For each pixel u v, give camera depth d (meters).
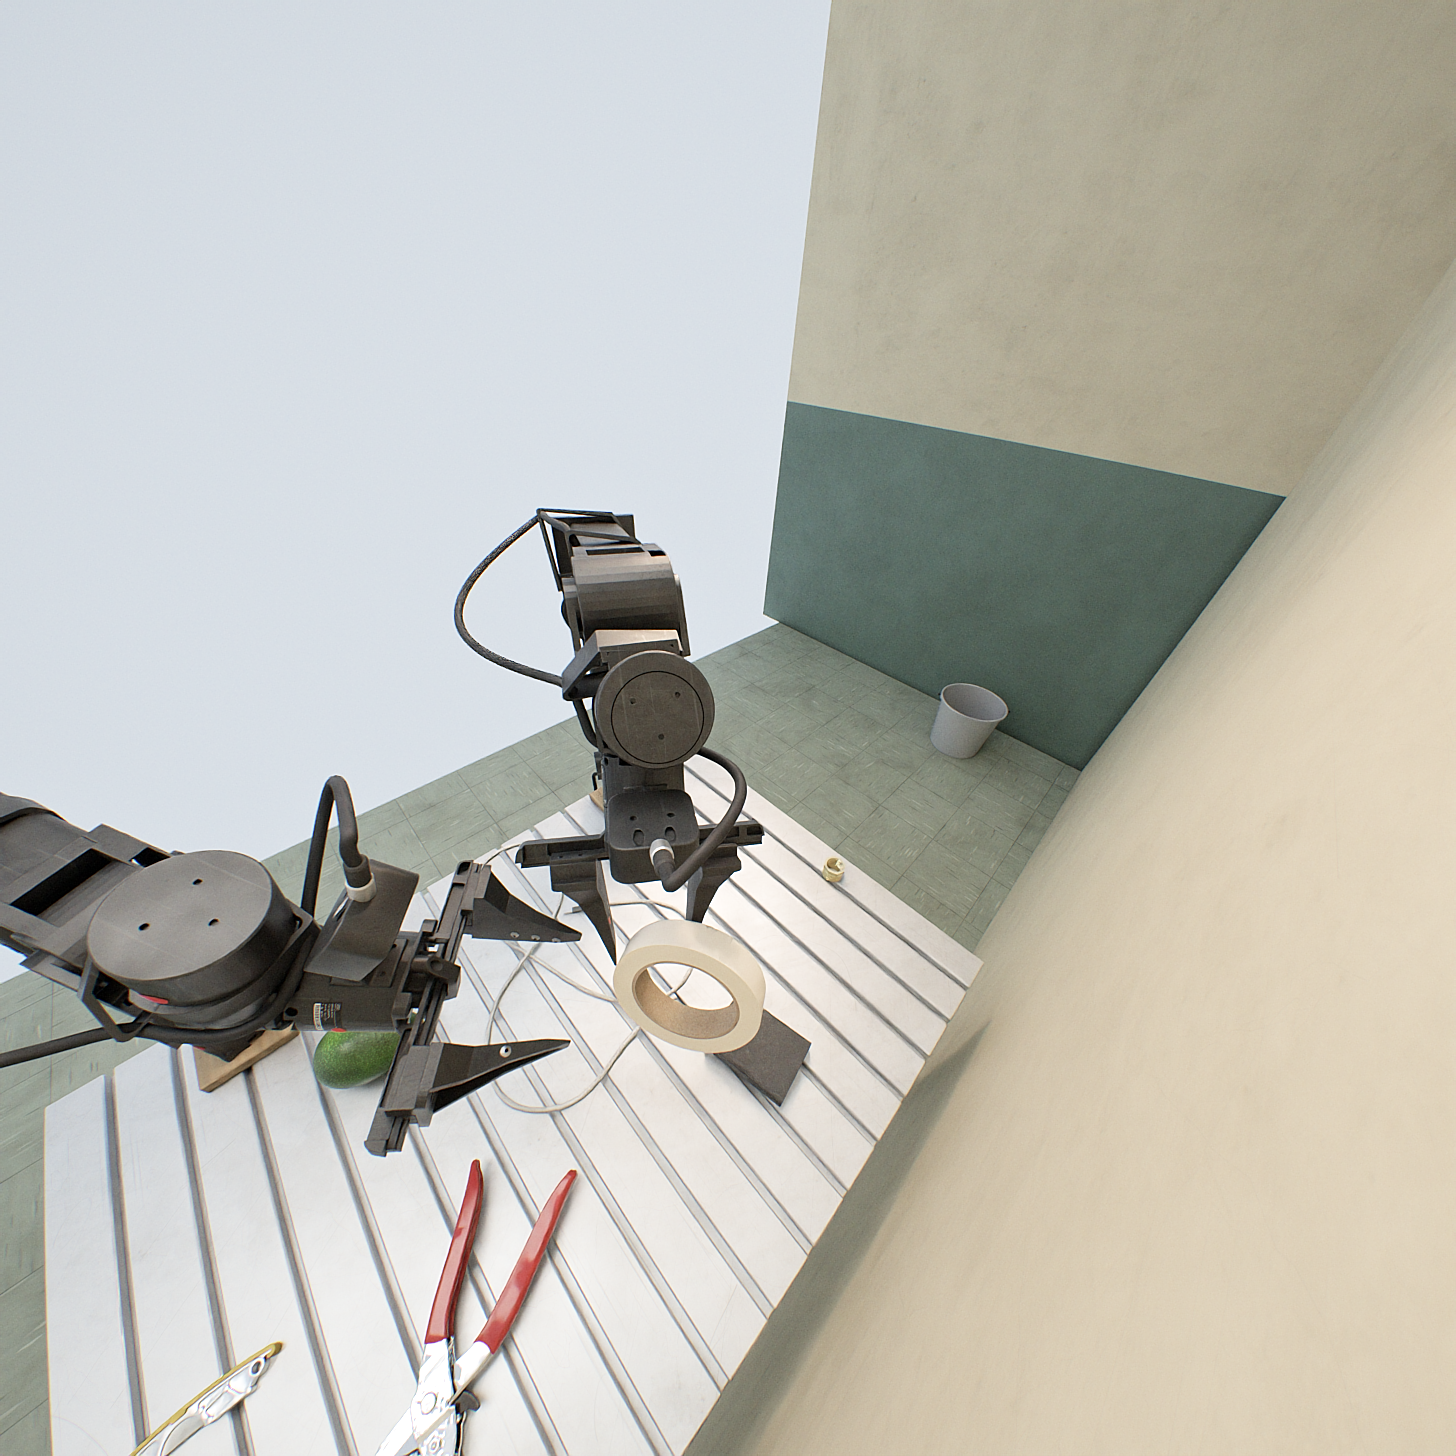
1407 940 0.160
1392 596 0.334
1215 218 1.213
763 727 2.211
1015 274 1.547
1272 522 1.292
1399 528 0.398
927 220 1.642
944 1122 0.539
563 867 0.304
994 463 1.832
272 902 0.221
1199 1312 0.142
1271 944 0.226
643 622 0.299
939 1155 0.478
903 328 1.844
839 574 2.548
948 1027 0.948
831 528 2.461
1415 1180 0.114
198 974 0.197
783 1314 0.603
